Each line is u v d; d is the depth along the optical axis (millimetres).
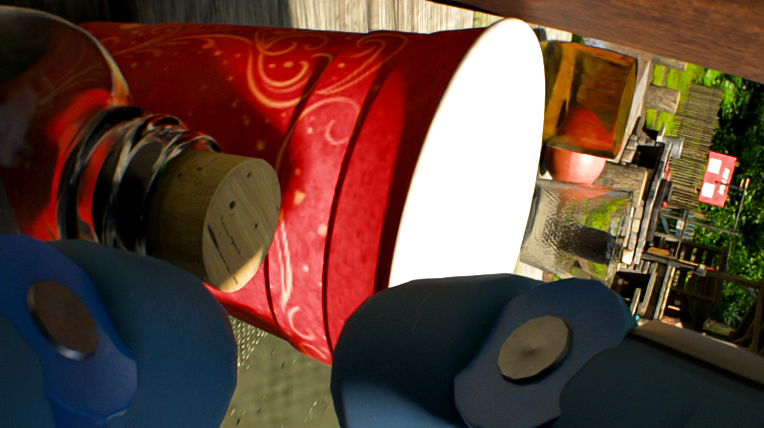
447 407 67
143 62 145
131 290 61
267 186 88
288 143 128
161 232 81
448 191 189
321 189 125
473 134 182
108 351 56
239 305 145
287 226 128
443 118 117
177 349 65
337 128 126
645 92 9816
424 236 190
